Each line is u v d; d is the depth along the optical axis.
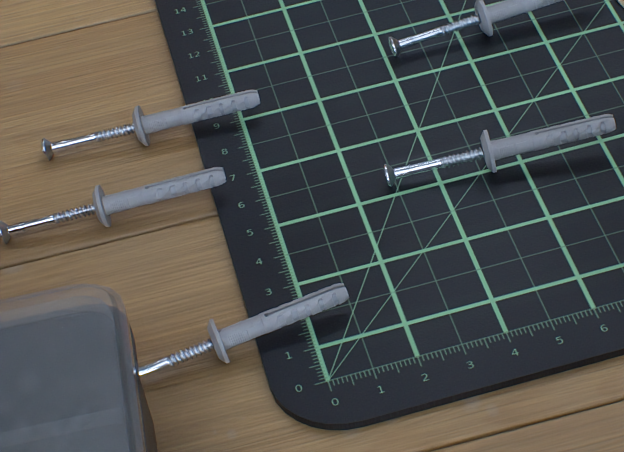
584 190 0.533
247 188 0.549
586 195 0.531
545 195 0.533
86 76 0.602
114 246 0.542
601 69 0.571
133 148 0.573
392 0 0.609
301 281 0.519
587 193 0.532
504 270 0.513
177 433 0.487
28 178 0.568
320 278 0.519
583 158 0.542
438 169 0.546
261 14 0.611
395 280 0.515
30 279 0.535
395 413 0.481
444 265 0.517
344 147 0.558
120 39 0.614
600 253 0.513
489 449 0.471
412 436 0.477
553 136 0.536
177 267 0.532
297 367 0.495
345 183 0.546
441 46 0.588
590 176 0.537
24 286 0.534
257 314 0.511
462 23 0.584
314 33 0.600
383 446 0.476
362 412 0.481
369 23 0.601
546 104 0.562
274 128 0.568
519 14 0.596
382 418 0.481
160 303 0.522
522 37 0.587
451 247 0.522
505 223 0.526
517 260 0.515
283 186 0.548
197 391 0.497
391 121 0.564
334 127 0.565
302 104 0.575
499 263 0.515
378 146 0.557
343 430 0.481
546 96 0.565
